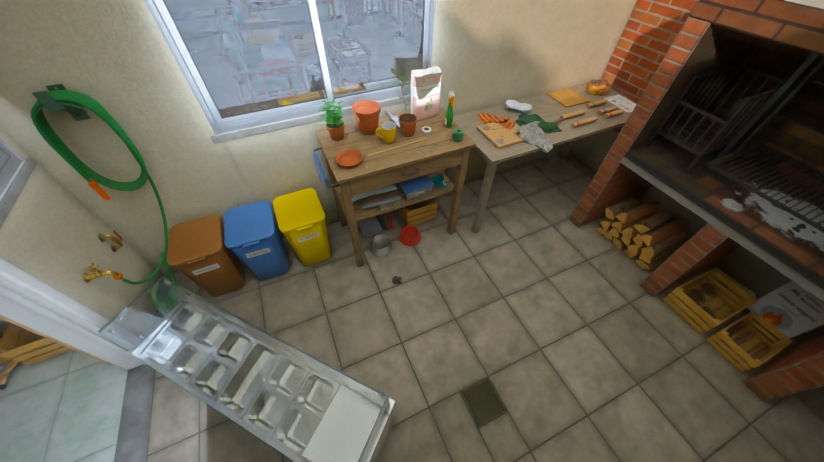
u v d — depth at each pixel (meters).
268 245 2.018
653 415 1.725
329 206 2.524
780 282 2.085
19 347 1.766
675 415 1.725
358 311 2.131
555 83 2.610
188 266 1.868
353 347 1.968
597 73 2.737
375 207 2.159
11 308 1.288
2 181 1.333
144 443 1.631
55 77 1.345
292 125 1.920
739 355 1.936
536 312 2.131
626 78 2.592
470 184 3.016
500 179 3.066
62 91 1.360
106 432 1.663
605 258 2.435
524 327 2.063
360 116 1.852
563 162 3.253
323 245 2.265
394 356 1.932
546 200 2.869
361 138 1.951
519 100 2.538
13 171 1.400
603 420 1.709
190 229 1.984
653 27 2.310
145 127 1.612
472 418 1.715
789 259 1.482
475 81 2.263
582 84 2.739
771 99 1.582
